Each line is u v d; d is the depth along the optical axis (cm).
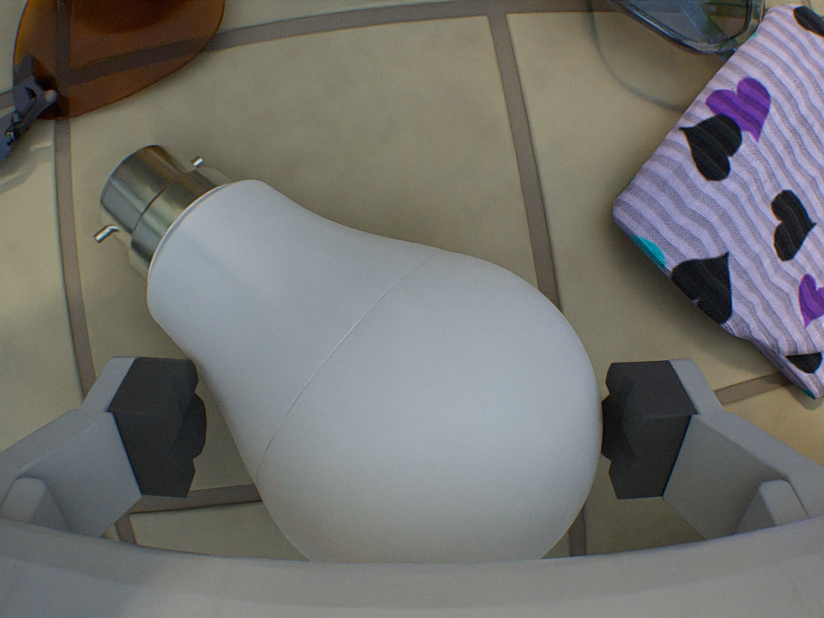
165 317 10.4
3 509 6.3
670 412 8.8
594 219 14.2
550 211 14.1
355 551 8.2
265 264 9.6
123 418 8.6
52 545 5.2
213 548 13.3
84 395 13.0
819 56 12.1
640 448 9.1
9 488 6.7
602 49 14.2
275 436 8.6
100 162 12.9
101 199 11.2
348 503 8.0
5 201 12.6
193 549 13.2
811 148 12.6
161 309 10.3
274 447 8.6
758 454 7.7
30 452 7.4
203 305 9.7
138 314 13.1
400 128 13.7
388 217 13.7
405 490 7.8
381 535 8.0
